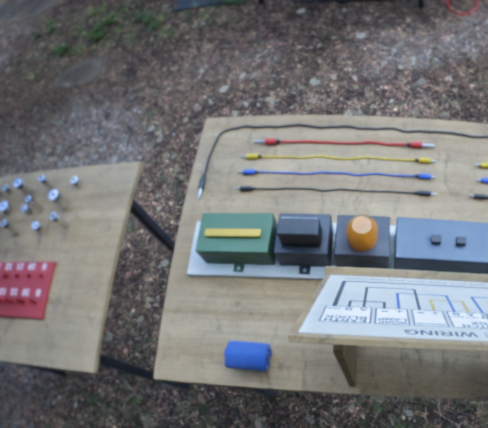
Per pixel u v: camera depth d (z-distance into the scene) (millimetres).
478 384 890
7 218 996
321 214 894
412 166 1017
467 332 503
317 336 472
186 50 2095
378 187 1002
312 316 536
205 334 915
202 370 895
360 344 473
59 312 926
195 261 944
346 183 1005
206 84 2019
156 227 1304
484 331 509
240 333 915
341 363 604
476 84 2012
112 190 1008
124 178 1017
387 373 896
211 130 1049
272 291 939
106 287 942
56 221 937
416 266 911
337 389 887
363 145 1032
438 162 1021
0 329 915
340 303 597
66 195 1009
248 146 1034
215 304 931
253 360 849
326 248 875
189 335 914
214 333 915
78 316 924
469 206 991
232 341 871
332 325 507
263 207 990
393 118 1054
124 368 1155
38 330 915
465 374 895
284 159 1023
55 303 932
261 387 888
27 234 981
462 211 988
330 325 507
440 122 1052
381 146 1032
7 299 903
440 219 893
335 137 1039
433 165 1018
